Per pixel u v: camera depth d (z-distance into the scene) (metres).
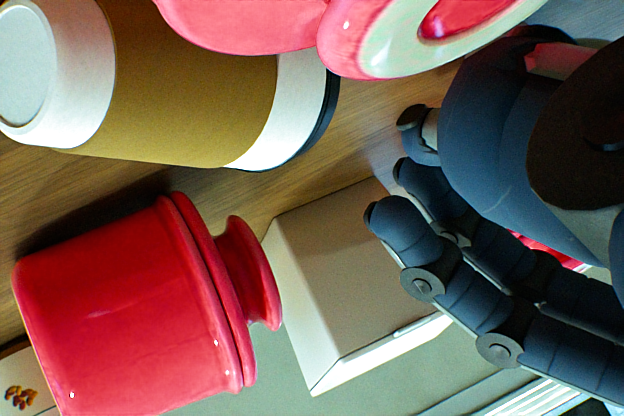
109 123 0.318
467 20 0.204
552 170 0.084
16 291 0.496
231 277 0.514
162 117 0.328
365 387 2.730
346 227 0.683
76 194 0.494
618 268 0.077
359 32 0.185
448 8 0.194
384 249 0.679
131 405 0.498
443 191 0.372
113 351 0.484
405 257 0.360
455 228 0.375
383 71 0.204
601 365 0.357
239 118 0.346
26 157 0.435
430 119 0.339
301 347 0.697
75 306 0.484
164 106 0.326
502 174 0.094
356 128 0.605
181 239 0.498
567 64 0.094
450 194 0.373
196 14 0.199
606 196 0.078
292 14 0.213
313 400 2.706
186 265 0.494
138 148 0.335
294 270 0.669
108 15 0.314
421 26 0.195
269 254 0.704
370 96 0.570
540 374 0.368
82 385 0.483
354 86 0.546
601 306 0.373
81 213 0.517
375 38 0.188
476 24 0.208
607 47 0.089
